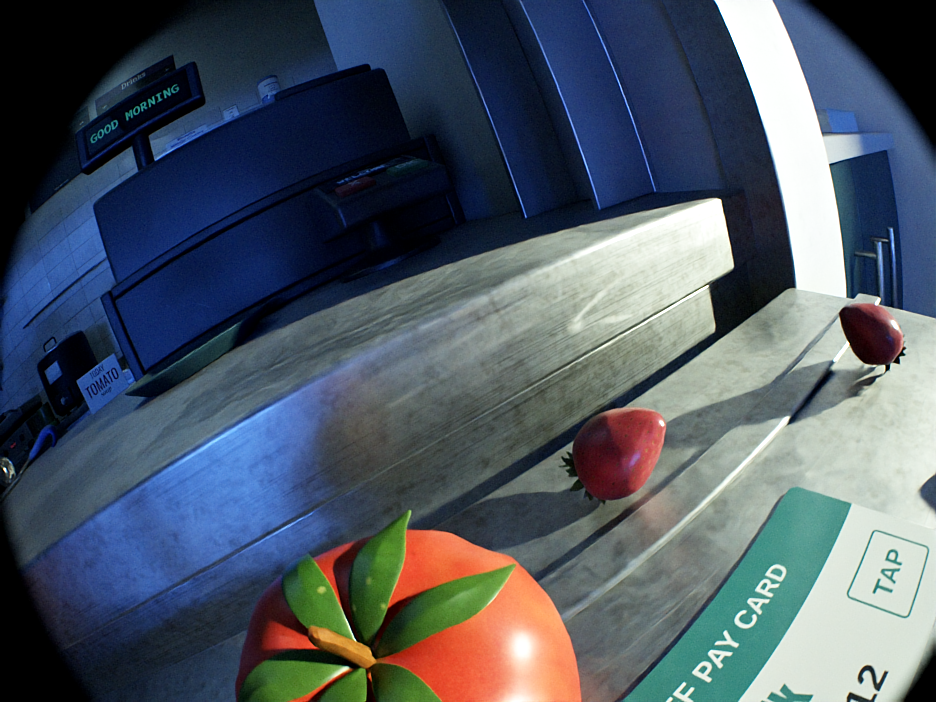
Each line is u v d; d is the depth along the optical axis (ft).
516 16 0.807
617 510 0.398
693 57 0.569
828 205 0.713
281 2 4.954
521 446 0.605
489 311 0.499
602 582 0.321
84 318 5.056
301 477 0.447
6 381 4.264
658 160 0.799
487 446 0.581
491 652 0.172
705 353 0.585
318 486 0.458
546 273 0.519
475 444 0.572
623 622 0.293
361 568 0.199
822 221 0.706
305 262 1.277
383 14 1.281
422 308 0.512
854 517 0.269
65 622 0.316
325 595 0.190
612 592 0.321
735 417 0.446
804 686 0.183
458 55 1.113
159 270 1.056
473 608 0.181
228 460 0.405
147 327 1.079
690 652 0.247
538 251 0.596
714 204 0.626
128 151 4.674
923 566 0.194
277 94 1.150
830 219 0.726
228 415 0.424
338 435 0.455
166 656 0.429
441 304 0.497
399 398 0.477
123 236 1.025
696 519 0.352
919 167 1.440
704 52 0.543
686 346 0.710
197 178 1.104
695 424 0.463
